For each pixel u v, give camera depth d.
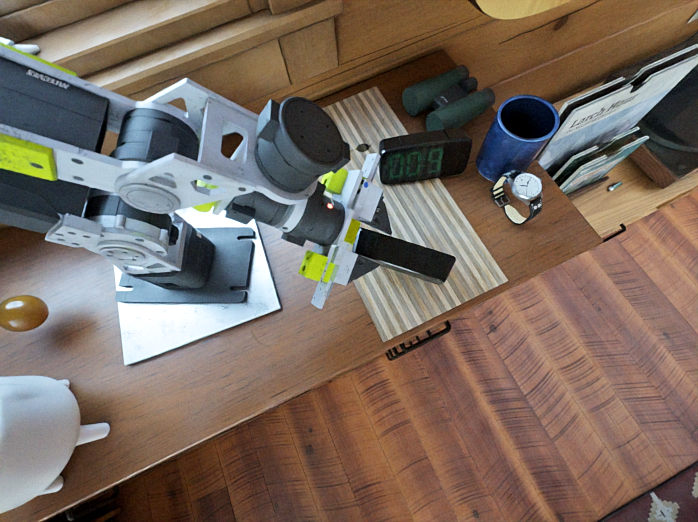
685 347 1.259
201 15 0.416
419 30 0.577
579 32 0.780
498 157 0.471
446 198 0.515
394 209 0.514
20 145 0.188
